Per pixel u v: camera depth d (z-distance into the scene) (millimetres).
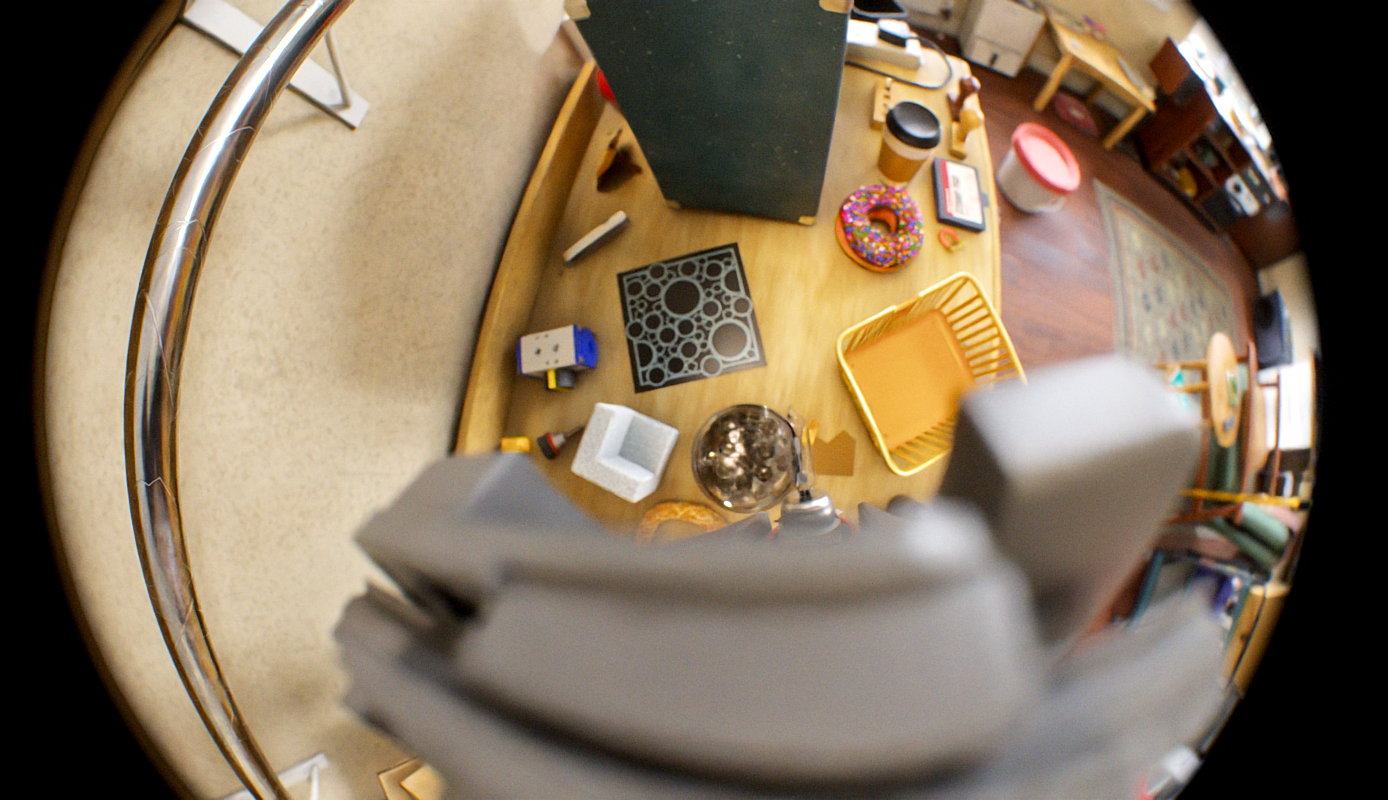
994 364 342
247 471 172
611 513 428
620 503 427
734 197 378
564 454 448
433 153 290
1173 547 671
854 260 390
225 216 119
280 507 204
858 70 404
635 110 266
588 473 358
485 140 348
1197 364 528
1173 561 568
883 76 394
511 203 426
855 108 402
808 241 404
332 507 261
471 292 406
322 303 228
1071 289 1004
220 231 119
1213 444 458
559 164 439
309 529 234
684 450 416
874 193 345
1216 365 371
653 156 332
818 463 382
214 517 137
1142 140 729
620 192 465
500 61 312
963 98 329
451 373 404
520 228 413
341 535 271
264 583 176
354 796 185
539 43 351
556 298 470
